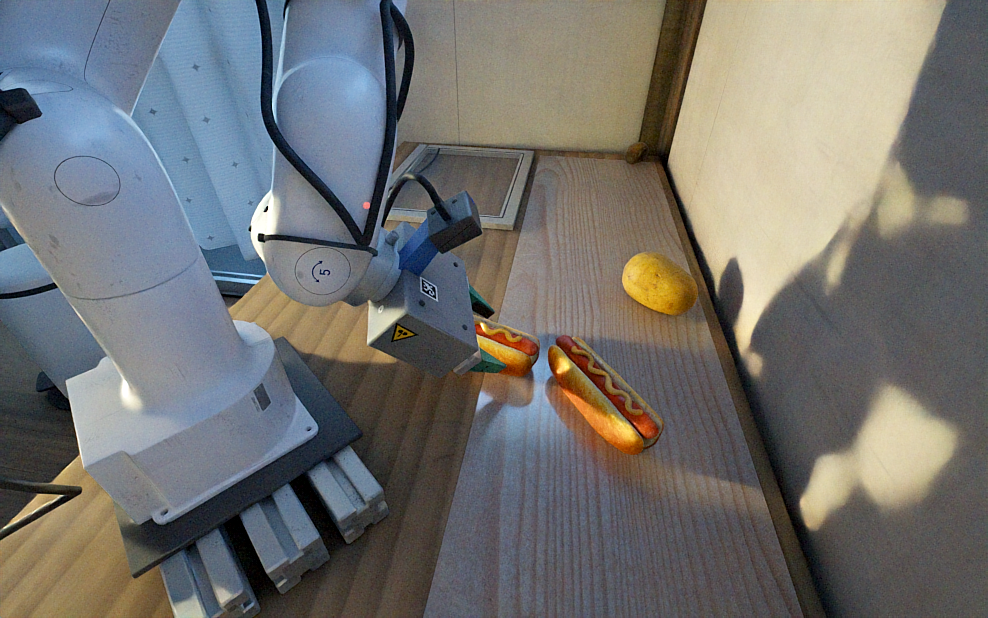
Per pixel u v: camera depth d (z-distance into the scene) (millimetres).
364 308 624
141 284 276
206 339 323
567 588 345
